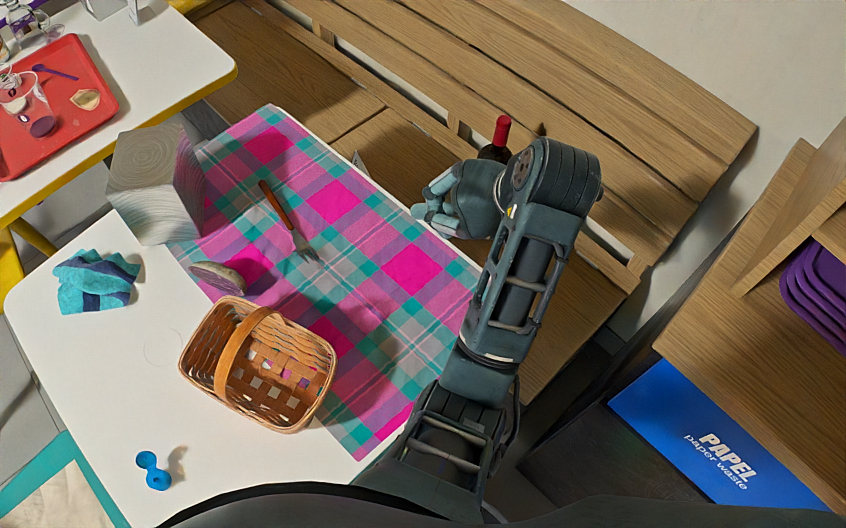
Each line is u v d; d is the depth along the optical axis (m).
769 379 0.506
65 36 1.082
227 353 0.567
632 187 0.966
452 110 1.250
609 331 1.454
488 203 0.553
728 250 0.588
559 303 1.103
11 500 0.864
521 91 1.034
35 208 1.746
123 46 1.085
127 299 0.752
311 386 0.705
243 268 0.798
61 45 1.085
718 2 0.687
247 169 0.897
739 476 0.589
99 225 0.834
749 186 0.844
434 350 0.740
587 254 1.166
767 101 0.724
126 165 0.713
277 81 1.430
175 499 0.623
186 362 0.657
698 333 0.533
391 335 0.750
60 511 0.864
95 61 1.060
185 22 1.126
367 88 1.418
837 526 0.057
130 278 0.763
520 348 0.491
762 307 0.550
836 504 0.445
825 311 0.505
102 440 0.655
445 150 1.308
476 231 0.572
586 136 0.978
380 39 1.278
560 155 0.435
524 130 1.116
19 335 0.726
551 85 0.962
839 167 0.425
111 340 0.730
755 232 0.603
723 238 0.960
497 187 0.538
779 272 0.575
